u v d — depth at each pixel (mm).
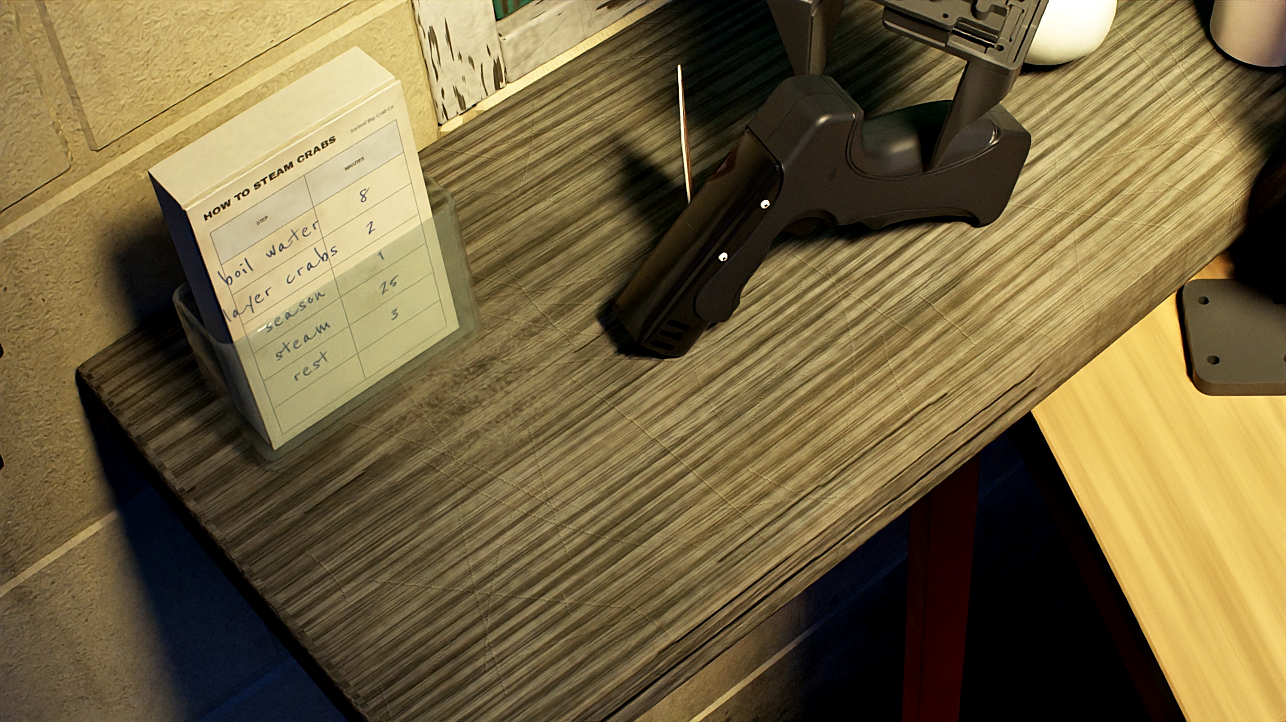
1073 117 931
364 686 748
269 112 752
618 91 975
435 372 857
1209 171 897
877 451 803
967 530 1186
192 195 723
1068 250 870
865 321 853
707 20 1007
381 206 790
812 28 782
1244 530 834
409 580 782
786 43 797
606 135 953
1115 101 936
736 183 807
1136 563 829
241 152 737
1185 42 963
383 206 791
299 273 779
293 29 865
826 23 805
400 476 819
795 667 1616
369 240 796
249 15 842
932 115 838
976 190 861
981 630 1810
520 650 754
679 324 860
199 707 1102
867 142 821
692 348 852
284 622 775
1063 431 883
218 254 742
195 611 1051
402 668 753
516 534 792
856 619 1643
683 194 919
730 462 807
